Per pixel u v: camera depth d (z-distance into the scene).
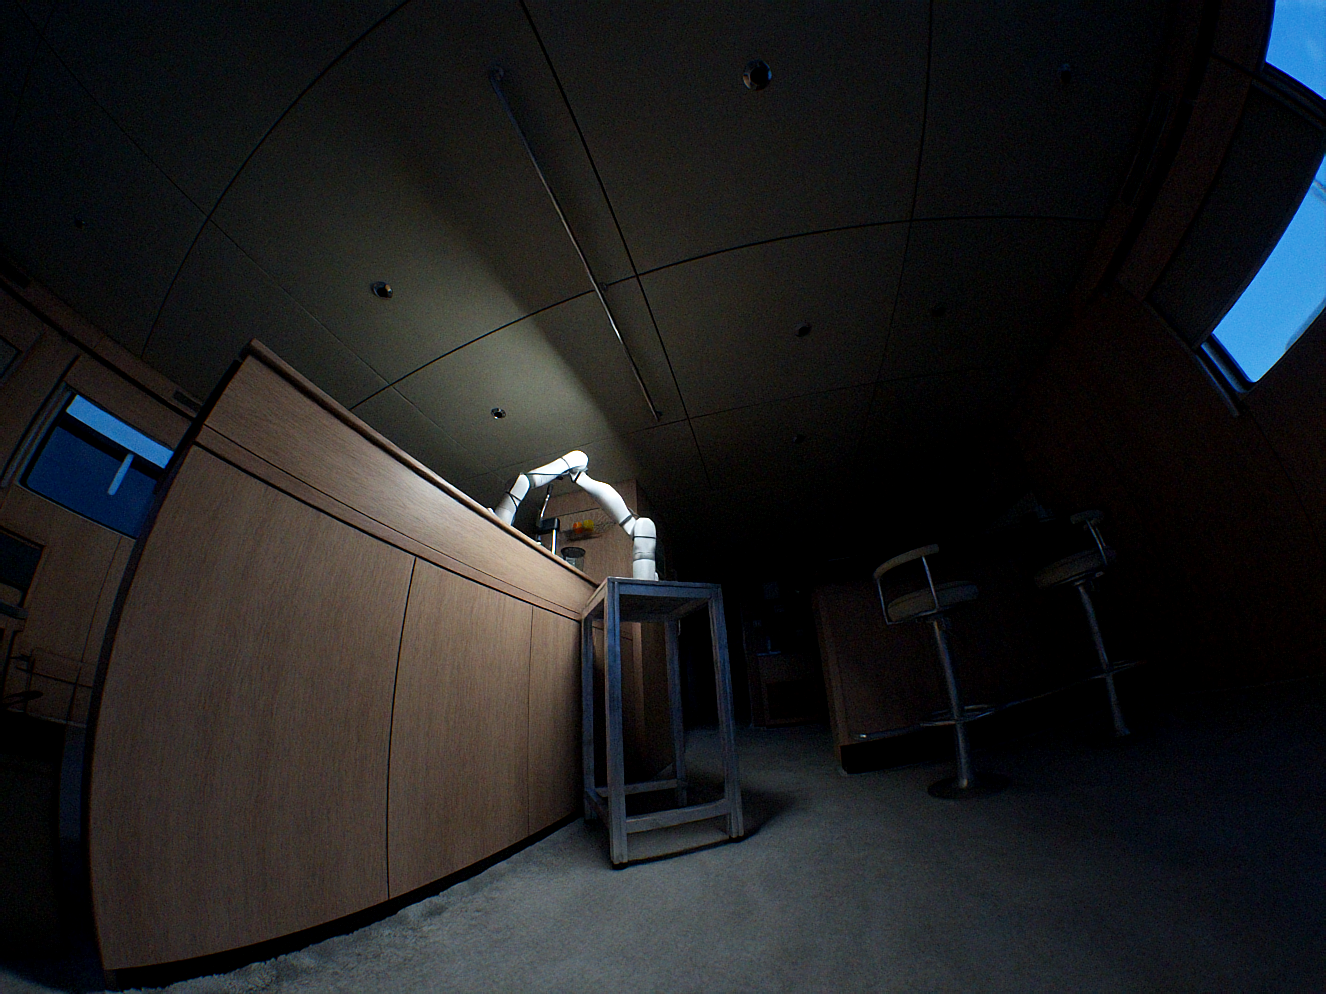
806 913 0.507
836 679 1.587
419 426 1.893
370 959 0.316
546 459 2.297
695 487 2.713
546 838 0.968
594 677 1.541
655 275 1.250
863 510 3.198
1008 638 1.370
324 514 0.562
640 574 1.393
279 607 0.451
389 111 0.605
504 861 0.772
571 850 0.897
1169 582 0.847
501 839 0.788
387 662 0.641
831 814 1.008
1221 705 0.457
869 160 0.815
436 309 1.268
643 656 2.070
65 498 1.097
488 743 0.860
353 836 0.448
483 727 0.860
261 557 0.434
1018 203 0.805
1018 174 0.713
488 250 1.088
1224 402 0.490
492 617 1.000
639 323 1.449
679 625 2.905
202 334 1.013
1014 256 0.999
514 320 1.378
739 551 3.982
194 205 0.568
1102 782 0.542
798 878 0.649
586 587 1.638
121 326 0.759
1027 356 1.464
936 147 0.726
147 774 0.196
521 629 1.122
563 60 0.588
